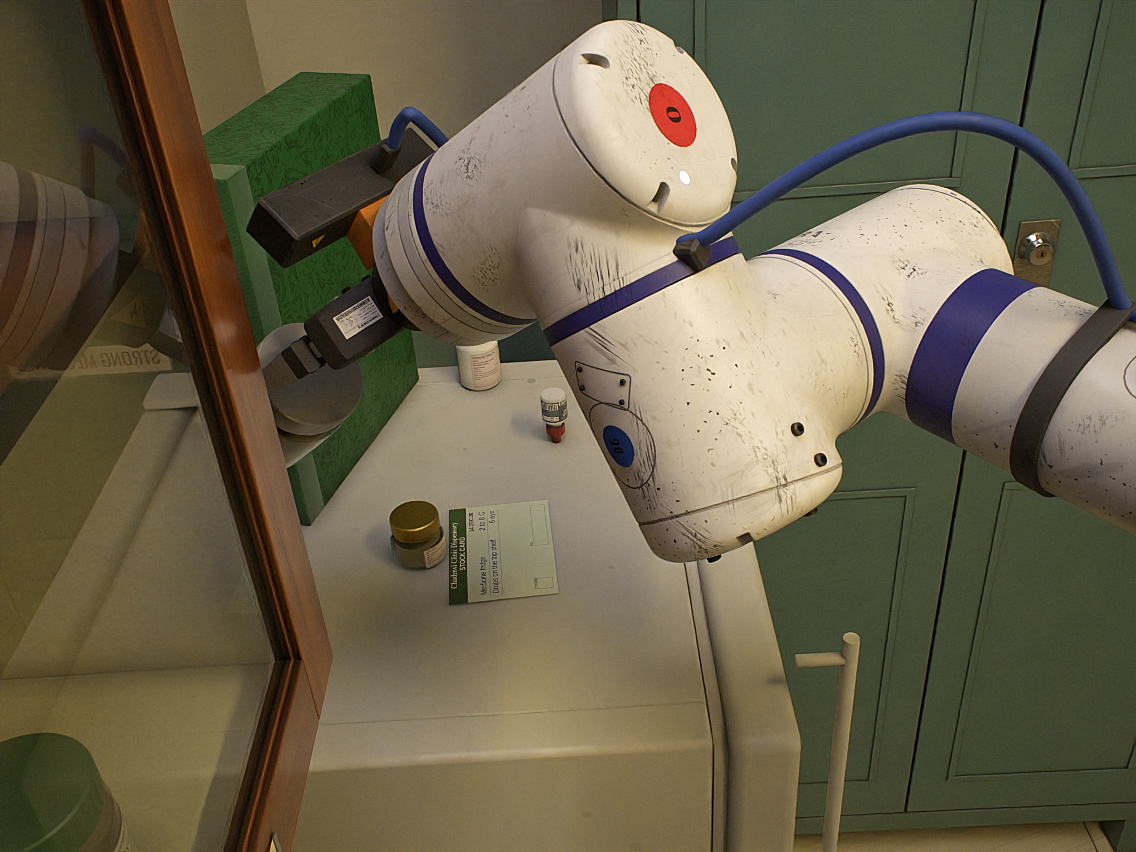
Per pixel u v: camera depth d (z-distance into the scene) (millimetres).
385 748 799
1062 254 1358
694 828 836
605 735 796
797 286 525
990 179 1302
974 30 1205
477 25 1643
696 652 859
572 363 509
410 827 829
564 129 465
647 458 497
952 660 1742
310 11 1628
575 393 524
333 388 718
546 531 985
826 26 1202
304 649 612
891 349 537
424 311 561
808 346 509
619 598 911
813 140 1271
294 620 595
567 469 1062
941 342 525
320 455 1015
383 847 841
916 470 1535
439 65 1674
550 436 1109
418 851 845
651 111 477
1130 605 1684
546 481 1048
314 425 702
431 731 809
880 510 1573
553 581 931
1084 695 1791
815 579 1643
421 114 596
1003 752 1865
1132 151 1287
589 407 514
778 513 488
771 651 860
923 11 1195
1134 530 488
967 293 529
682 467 490
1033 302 516
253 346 551
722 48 1212
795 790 819
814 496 495
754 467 486
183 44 1344
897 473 1538
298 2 1621
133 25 425
